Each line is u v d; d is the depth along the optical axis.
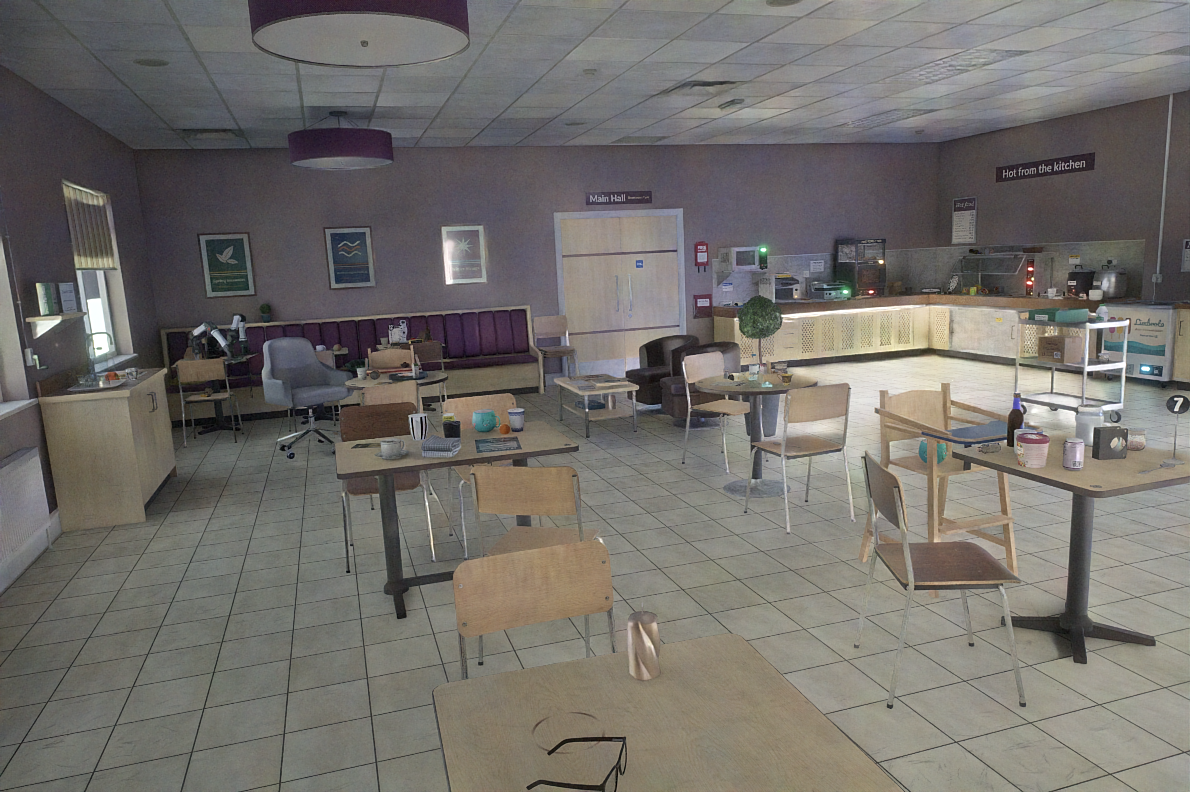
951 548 3.146
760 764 1.410
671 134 9.824
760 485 5.583
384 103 7.121
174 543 5.089
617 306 10.816
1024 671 3.098
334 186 9.604
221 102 6.744
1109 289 9.182
